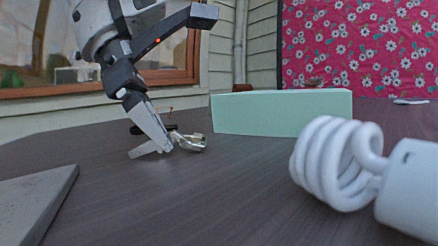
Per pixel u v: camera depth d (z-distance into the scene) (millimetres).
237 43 1223
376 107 519
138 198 59
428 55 726
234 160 153
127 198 52
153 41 121
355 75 909
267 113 237
